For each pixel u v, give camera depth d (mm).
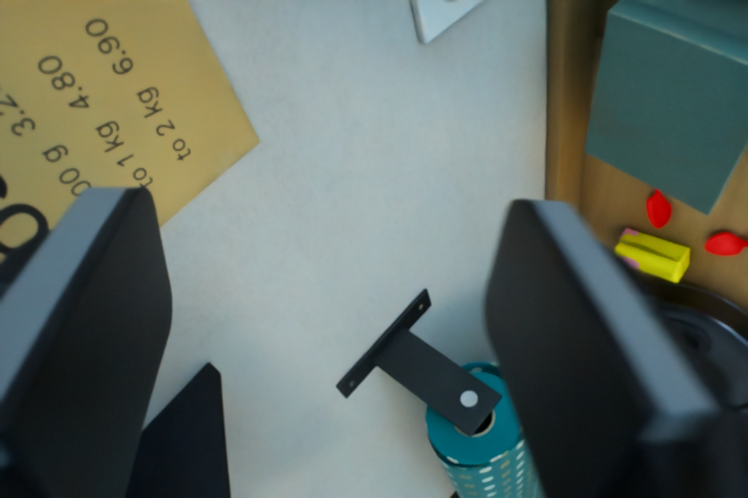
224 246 319
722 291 661
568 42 474
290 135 314
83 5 188
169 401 347
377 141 379
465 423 480
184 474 315
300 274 390
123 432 50
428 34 345
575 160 643
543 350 57
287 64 284
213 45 244
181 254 296
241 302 356
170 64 230
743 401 722
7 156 195
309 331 435
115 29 202
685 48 340
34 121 197
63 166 216
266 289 369
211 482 310
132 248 53
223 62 253
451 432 517
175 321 318
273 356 414
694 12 354
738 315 641
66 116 206
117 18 200
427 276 545
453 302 628
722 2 357
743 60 318
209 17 234
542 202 63
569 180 662
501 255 70
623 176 641
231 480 455
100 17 195
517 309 65
